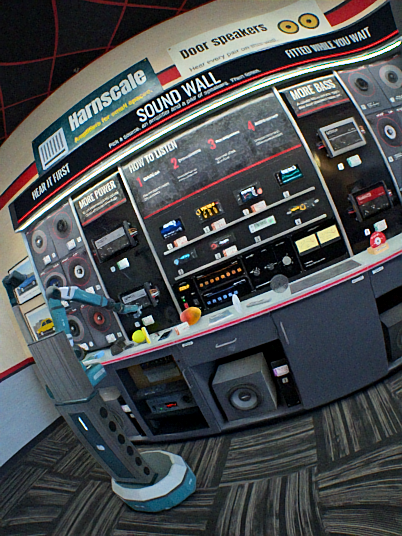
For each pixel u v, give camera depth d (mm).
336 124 1621
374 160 1633
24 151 2643
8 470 1875
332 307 1536
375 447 995
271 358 2271
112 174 2088
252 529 844
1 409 2158
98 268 2219
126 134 1895
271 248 1885
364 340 1508
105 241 2110
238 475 1346
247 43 1954
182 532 930
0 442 1925
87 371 1338
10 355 2762
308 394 1631
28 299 2834
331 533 738
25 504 1426
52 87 2369
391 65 1439
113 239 2092
